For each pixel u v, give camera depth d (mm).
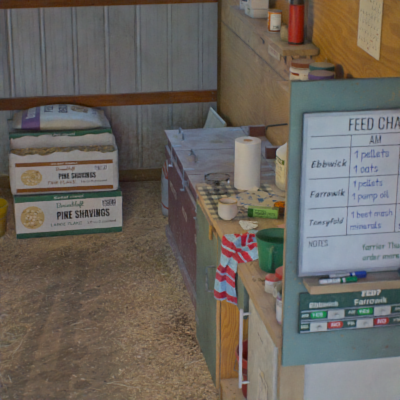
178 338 5612
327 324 3635
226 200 4744
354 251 3559
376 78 3383
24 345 5532
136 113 7867
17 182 6789
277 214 4729
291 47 5159
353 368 3840
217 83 7825
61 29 7565
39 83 7669
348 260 3567
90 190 6887
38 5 7442
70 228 6958
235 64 7143
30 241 6885
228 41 7335
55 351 5471
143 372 5266
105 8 7587
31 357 5409
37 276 6360
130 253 6701
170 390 5103
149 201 7605
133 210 7432
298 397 3761
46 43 7580
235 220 4718
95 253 6699
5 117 7713
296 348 3660
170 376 5226
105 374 5246
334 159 3435
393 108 3425
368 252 3570
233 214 4688
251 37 6617
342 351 3696
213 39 7779
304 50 5125
